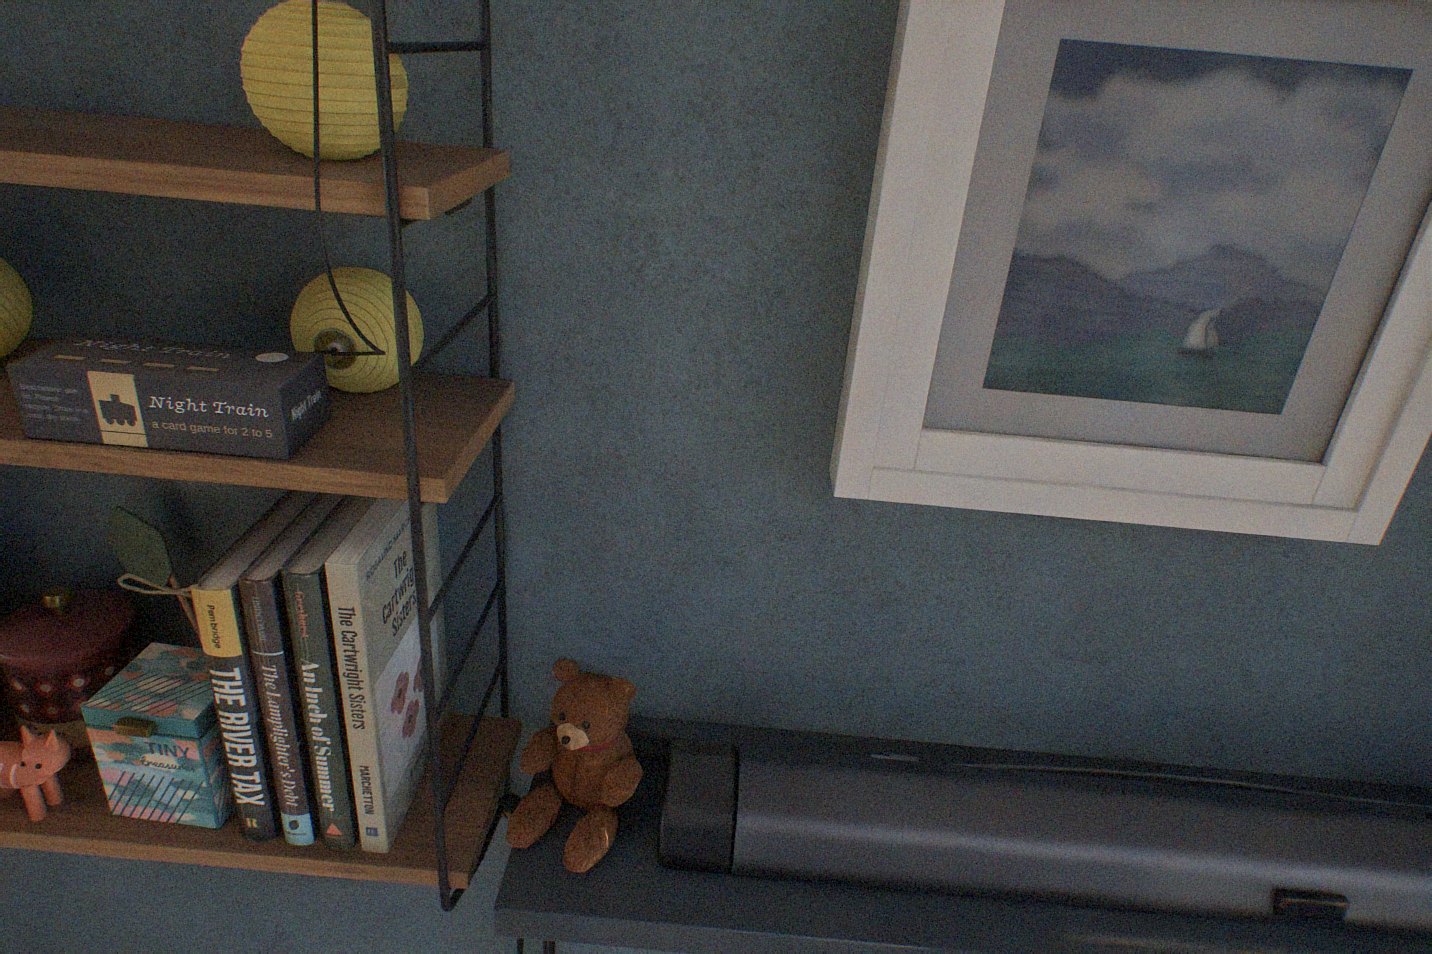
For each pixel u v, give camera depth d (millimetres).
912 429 579
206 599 512
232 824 606
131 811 601
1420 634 670
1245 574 654
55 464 466
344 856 591
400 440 497
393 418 523
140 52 531
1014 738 729
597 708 584
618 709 591
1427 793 725
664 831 583
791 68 521
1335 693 696
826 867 582
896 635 690
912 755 717
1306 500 589
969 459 586
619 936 570
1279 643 678
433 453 486
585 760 606
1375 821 608
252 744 561
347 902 848
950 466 589
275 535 574
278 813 597
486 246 560
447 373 612
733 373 603
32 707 615
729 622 691
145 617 712
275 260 582
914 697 715
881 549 657
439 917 851
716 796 592
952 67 486
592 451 632
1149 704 708
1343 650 679
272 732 554
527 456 636
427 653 501
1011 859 581
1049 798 605
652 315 588
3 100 546
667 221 561
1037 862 581
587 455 634
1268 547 643
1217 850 587
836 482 591
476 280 583
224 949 885
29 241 584
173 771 581
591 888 583
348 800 581
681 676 715
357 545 516
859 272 566
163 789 589
